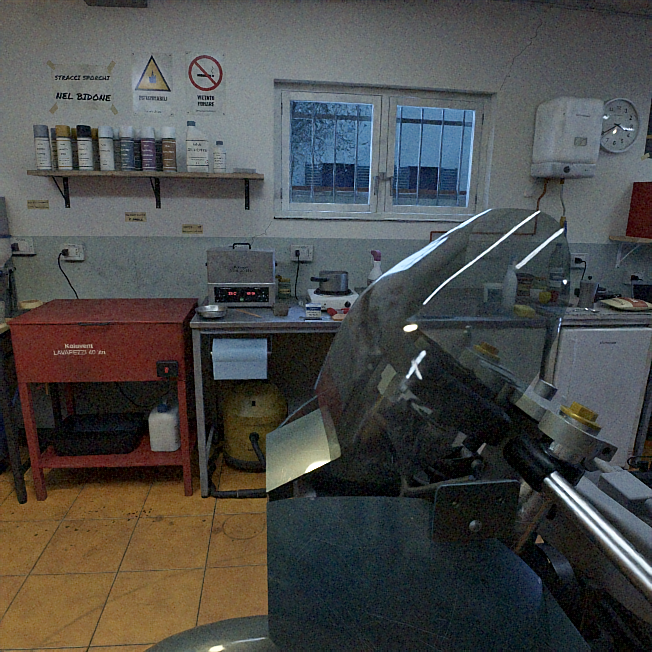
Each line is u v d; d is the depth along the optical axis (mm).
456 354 2218
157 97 2352
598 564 489
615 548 357
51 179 2388
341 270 2685
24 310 2308
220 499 2288
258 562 1889
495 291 2587
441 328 2222
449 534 388
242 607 1670
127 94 2333
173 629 1568
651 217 2619
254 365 2144
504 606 394
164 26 2277
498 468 552
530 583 409
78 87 2294
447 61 2473
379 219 2627
